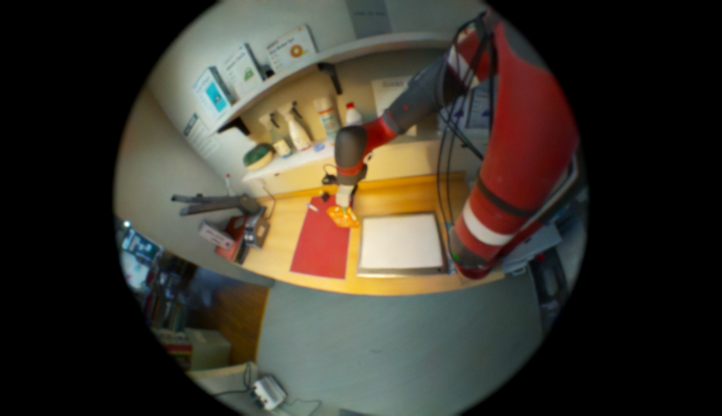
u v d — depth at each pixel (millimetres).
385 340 846
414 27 224
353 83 431
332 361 787
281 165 578
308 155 552
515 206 90
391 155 693
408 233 607
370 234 662
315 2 172
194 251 658
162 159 427
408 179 788
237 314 1215
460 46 103
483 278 378
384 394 481
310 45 253
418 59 318
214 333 915
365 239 652
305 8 187
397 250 573
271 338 990
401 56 323
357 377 646
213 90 302
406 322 905
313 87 448
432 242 544
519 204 85
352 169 357
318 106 411
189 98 365
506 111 64
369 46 214
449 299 903
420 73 202
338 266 617
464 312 771
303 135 519
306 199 1000
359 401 461
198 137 592
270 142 676
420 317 896
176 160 545
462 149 580
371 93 457
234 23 163
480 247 162
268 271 687
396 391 480
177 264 1885
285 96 475
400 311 986
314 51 270
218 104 356
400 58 329
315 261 663
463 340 611
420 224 616
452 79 149
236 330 1051
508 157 81
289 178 910
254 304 1301
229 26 164
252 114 532
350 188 445
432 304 934
